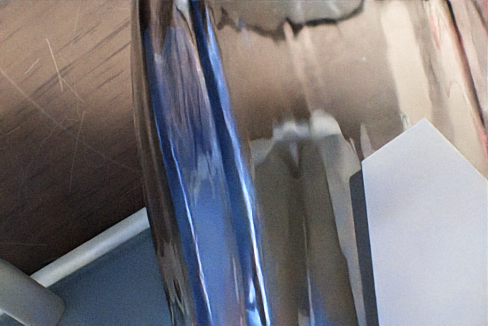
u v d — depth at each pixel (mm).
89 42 274
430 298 64
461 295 62
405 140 86
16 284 276
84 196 306
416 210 75
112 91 284
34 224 312
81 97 285
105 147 296
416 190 78
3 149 294
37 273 314
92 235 316
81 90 283
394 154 86
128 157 299
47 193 305
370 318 70
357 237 80
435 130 84
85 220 312
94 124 291
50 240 316
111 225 314
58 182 302
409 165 82
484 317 59
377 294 69
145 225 298
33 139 292
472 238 66
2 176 300
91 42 274
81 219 312
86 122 290
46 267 313
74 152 296
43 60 276
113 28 272
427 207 74
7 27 269
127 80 282
